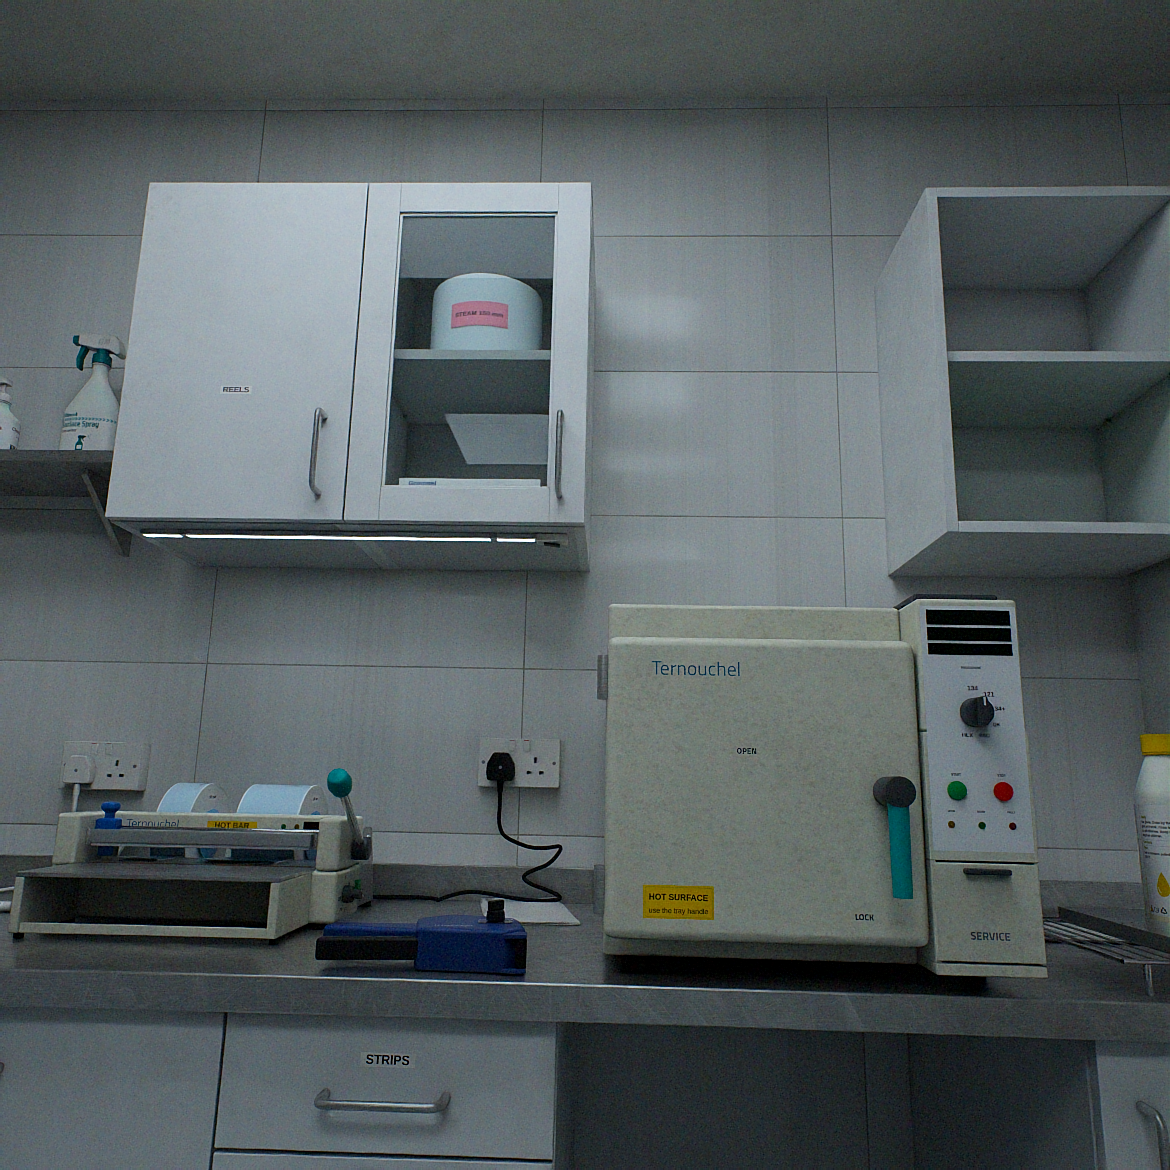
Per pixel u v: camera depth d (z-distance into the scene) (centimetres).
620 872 95.2
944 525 138.4
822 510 169.7
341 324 145.5
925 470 147.2
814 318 177.8
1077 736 159.6
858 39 173.6
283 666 166.9
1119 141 183.5
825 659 99.1
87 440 163.5
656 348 177.6
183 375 144.6
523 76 184.3
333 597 169.3
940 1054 135.4
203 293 147.5
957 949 92.4
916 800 95.8
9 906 133.3
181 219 150.4
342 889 126.7
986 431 170.1
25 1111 94.9
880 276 174.3
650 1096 149.9
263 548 156.4
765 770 96.8
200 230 149.9
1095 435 169.2
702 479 171.7
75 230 187.2
